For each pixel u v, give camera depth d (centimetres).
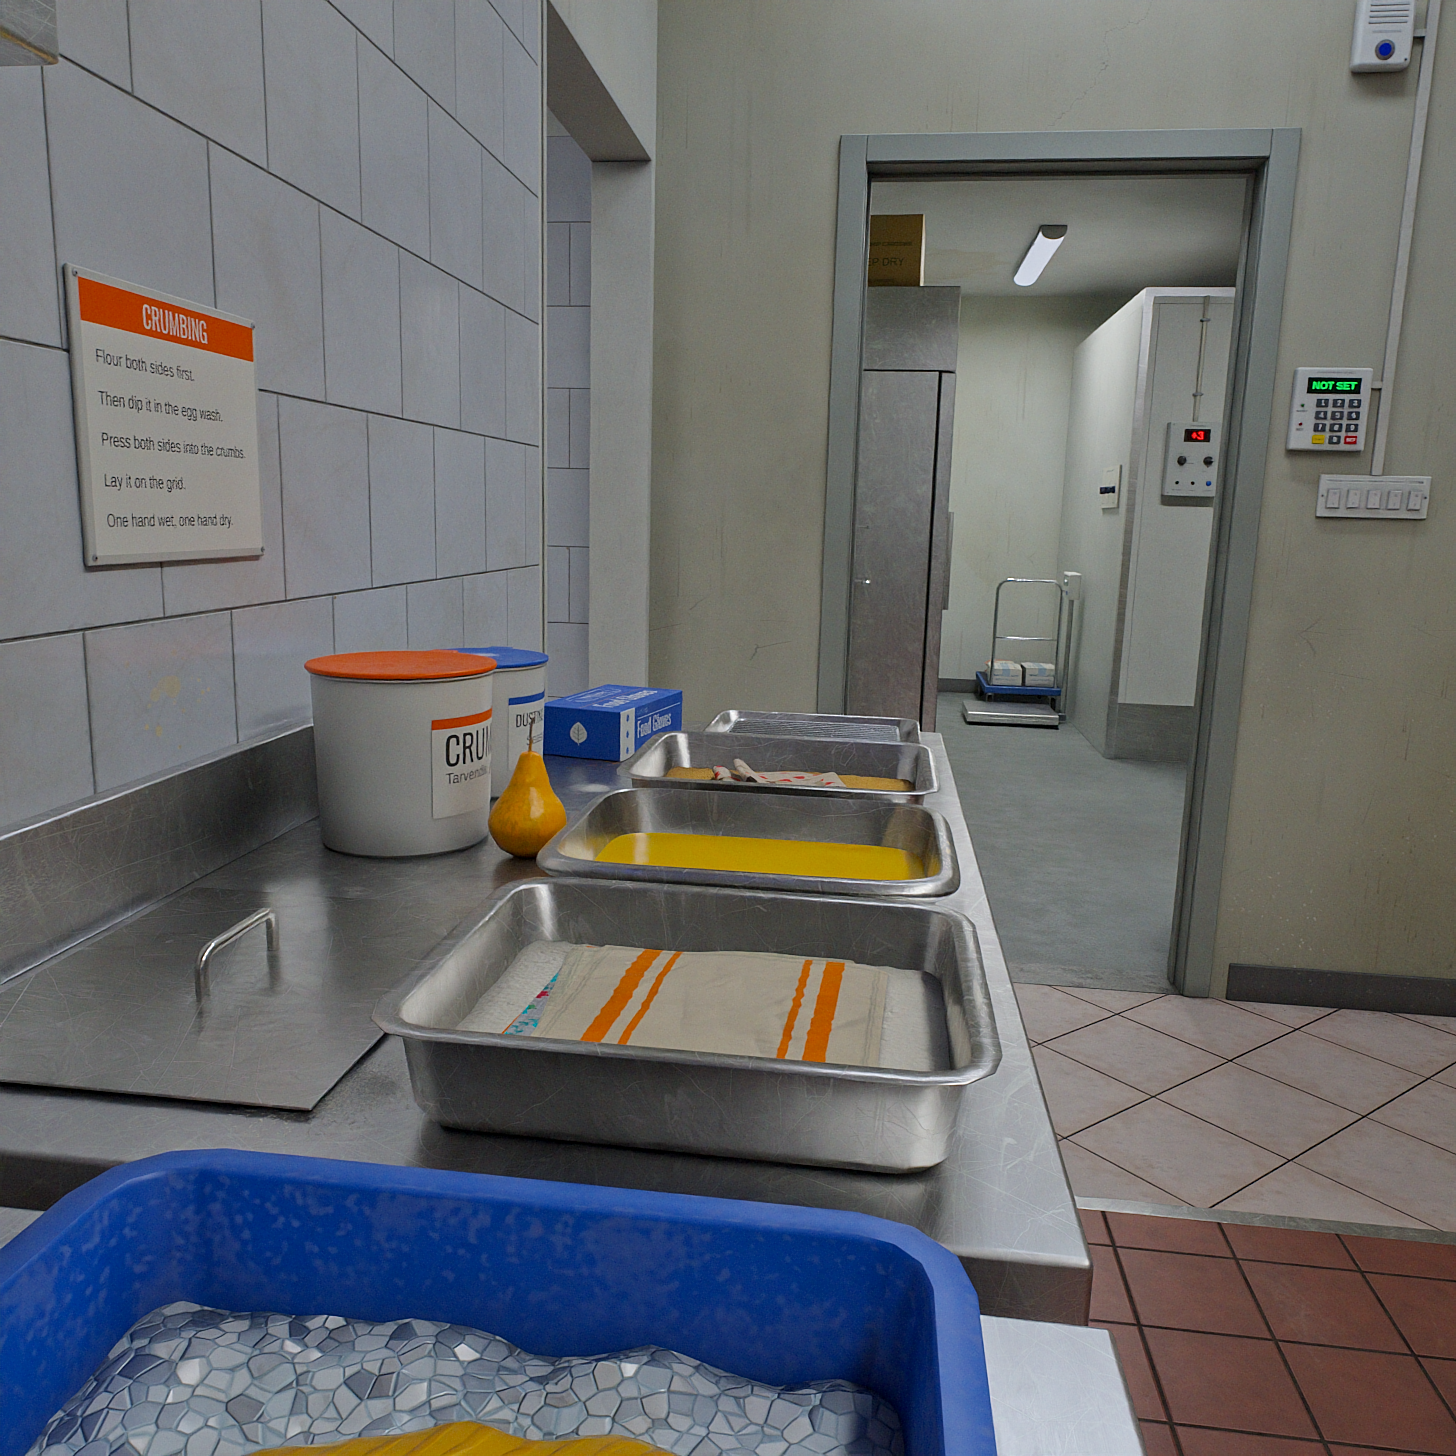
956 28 274.0
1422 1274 194.5
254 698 112.2
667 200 289.4
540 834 106.6
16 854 78.6
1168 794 534.8
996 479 803.0
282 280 113.6
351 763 106.0
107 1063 66.5
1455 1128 242.4
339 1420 39.1
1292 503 282.4
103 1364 41.2
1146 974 320.3
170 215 95.6
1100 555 651.9
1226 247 628.4
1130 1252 198.4
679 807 109.6
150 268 93.3
